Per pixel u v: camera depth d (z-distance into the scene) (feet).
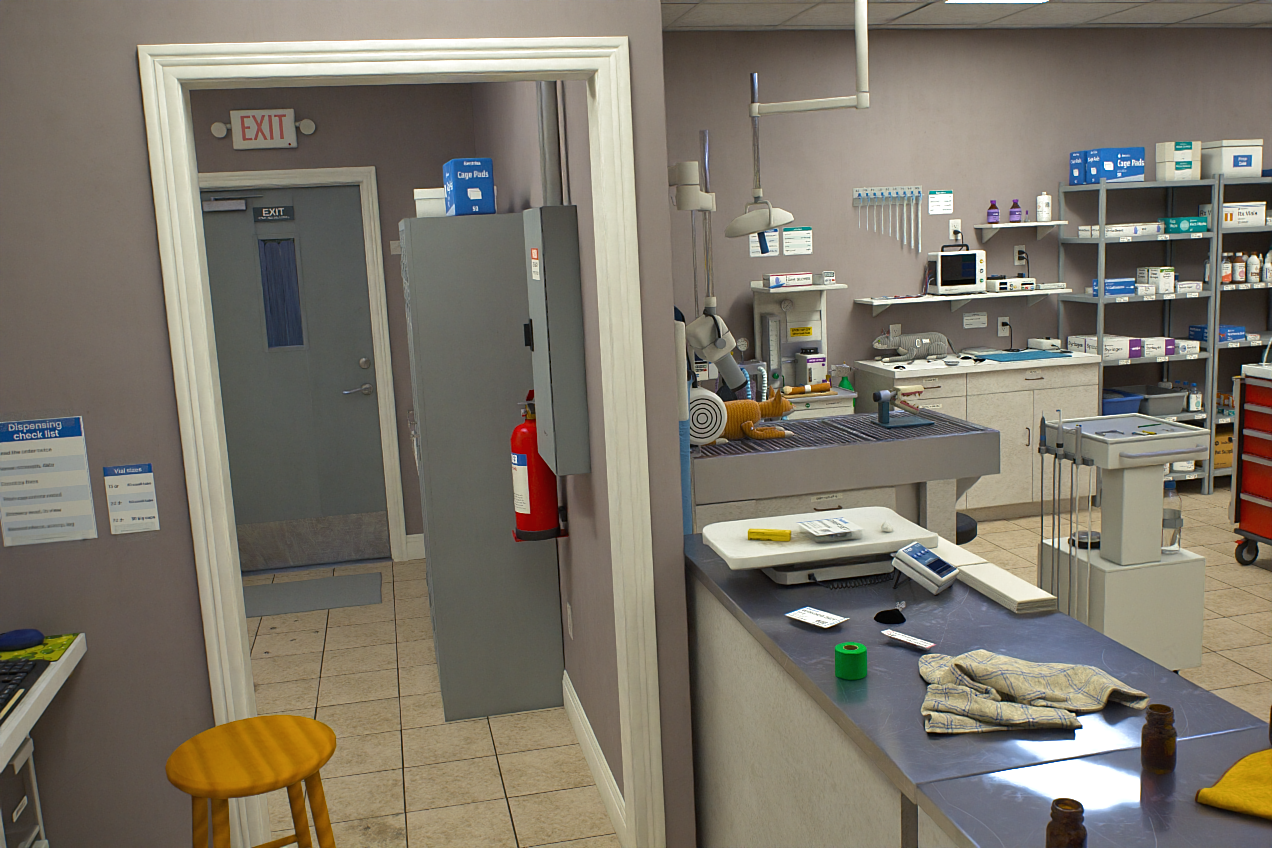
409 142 19.563
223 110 18.846
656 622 9.204
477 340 13.021
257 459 20.065
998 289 21.592
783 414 14.351
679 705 9.359
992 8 19.422
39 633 7.995
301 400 20.073
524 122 13.398
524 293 13.054
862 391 21.670
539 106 11.034
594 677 11.703
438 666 14.188
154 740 8.487
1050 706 6.117
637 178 8.619
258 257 19.539
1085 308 22.841
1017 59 21.714
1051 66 21.886
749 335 21.409
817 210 21.319
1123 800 5.137
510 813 11.400
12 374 7.890
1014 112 21.867
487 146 17.782
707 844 9.665
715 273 21.084
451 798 11.755
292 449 20.169
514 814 11.368
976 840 4.875
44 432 7.988
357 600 18.392
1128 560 12.945
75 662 7.954
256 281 19.605
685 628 9.266
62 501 8.084
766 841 7.974
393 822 11.318
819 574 8.442
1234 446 17.712
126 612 8.302
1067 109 22.095
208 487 8.264
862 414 15.705
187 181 7.927
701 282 21.053
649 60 8.503
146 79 7.736
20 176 7.709
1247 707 12.908
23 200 7.736
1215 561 18.251
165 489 8.229
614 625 10.313
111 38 7.700
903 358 21.447
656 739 9.301
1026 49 21.723
